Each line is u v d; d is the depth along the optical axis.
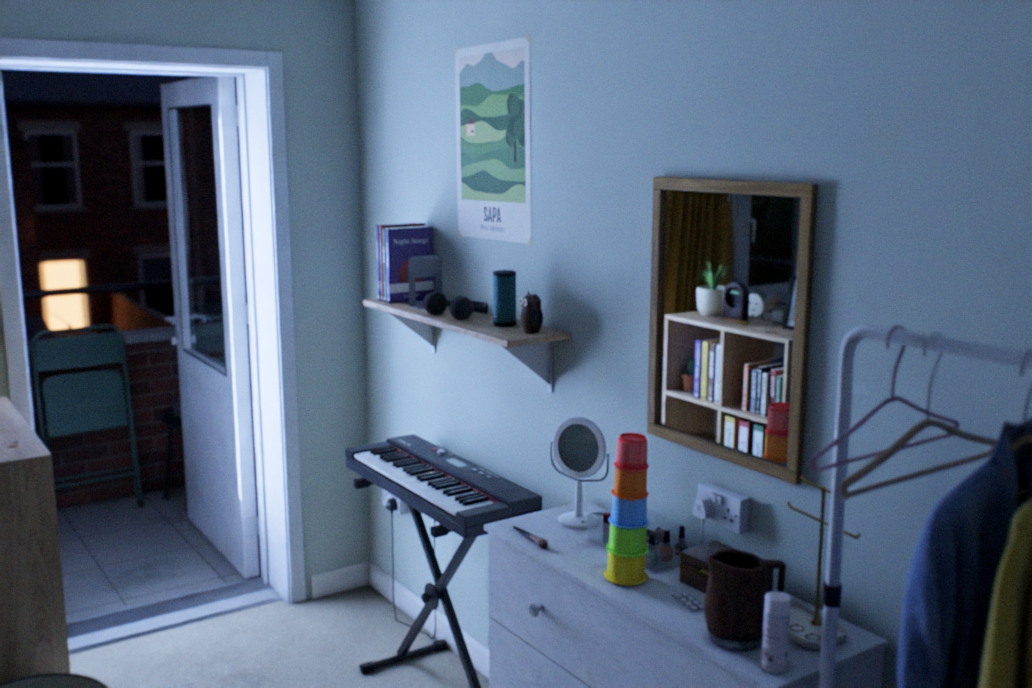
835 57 2.089
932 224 1.947
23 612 2.553
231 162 3.995
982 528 1.505
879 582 2.138
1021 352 1.533
